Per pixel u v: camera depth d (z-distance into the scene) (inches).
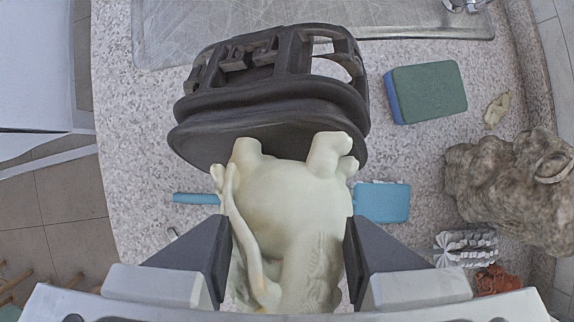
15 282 43.14
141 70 13.78
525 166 9.16
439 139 14.83
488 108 14.69
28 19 11.90
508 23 14.56
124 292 2.83
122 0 13.46
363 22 14.11
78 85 47.17
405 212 13.71
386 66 14.42
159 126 14.11
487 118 14.65
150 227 14.44
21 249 48.65
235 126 5.20
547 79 12.94
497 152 11.10
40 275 49.27
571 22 9.89
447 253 13.81
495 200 9.81
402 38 14.29
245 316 2.35
